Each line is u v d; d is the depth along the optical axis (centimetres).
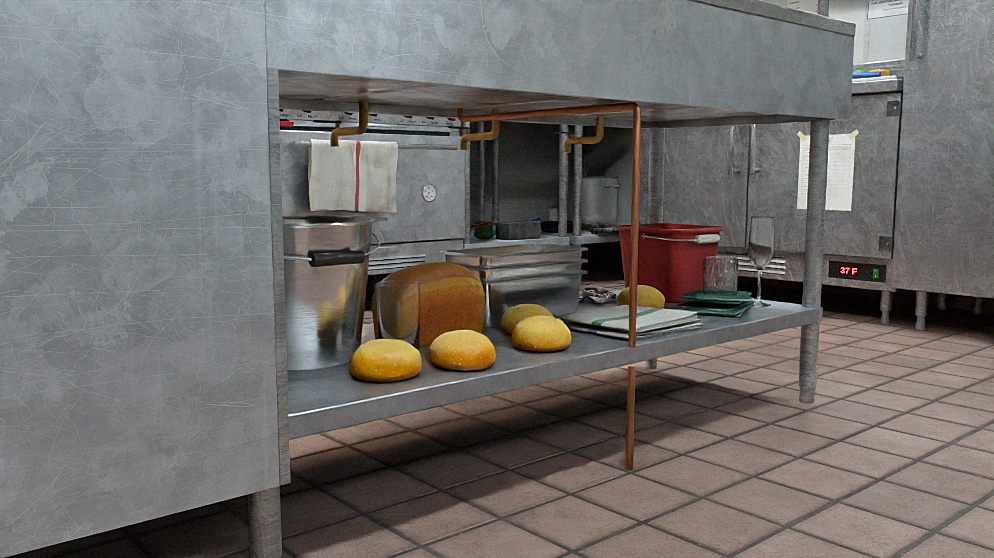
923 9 281.7
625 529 132.9
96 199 91.4
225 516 137.3
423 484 151.5
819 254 200.3
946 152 279.9
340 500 144.6
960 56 274.3
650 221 236.2
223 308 101.9
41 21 86.3
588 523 134.8
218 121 99.3
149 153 94.5
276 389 107.6
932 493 147.9
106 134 91.4
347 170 312.9
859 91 300.2
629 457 158.3
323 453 168.3
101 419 93.9
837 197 313.4
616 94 144.1
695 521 135.6
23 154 86.4
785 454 168.6
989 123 269.4
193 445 101.1
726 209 350.1
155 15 93.5
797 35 179.5
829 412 197.8
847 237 311.8
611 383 225.4
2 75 84.5
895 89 290.7
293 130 304.5
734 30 164.6
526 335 151.3
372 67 112.3
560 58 134.7
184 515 137.7
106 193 92.0
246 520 136.2
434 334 156.4
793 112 181.4
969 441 176.3
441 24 118.9
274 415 107.7
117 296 93.8
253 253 103.8
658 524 134.4
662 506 141.7
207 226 99.7
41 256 88.4
